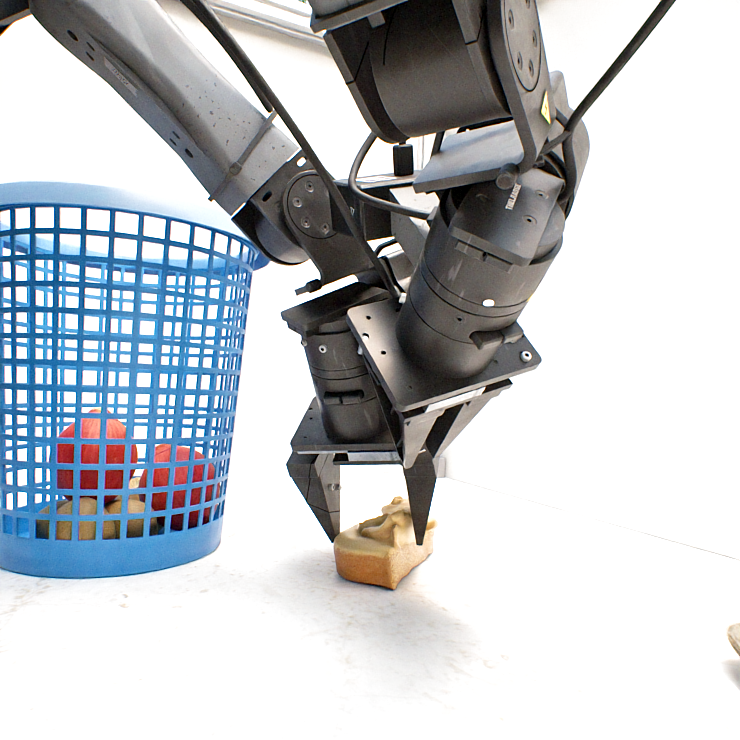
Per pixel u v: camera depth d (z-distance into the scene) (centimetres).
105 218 88.1
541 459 81.9
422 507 45.5
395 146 34.8
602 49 75.4
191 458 48.0
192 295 46.8
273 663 31.6
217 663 31.4
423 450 43.3
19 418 82.8
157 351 45.2
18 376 82.8
